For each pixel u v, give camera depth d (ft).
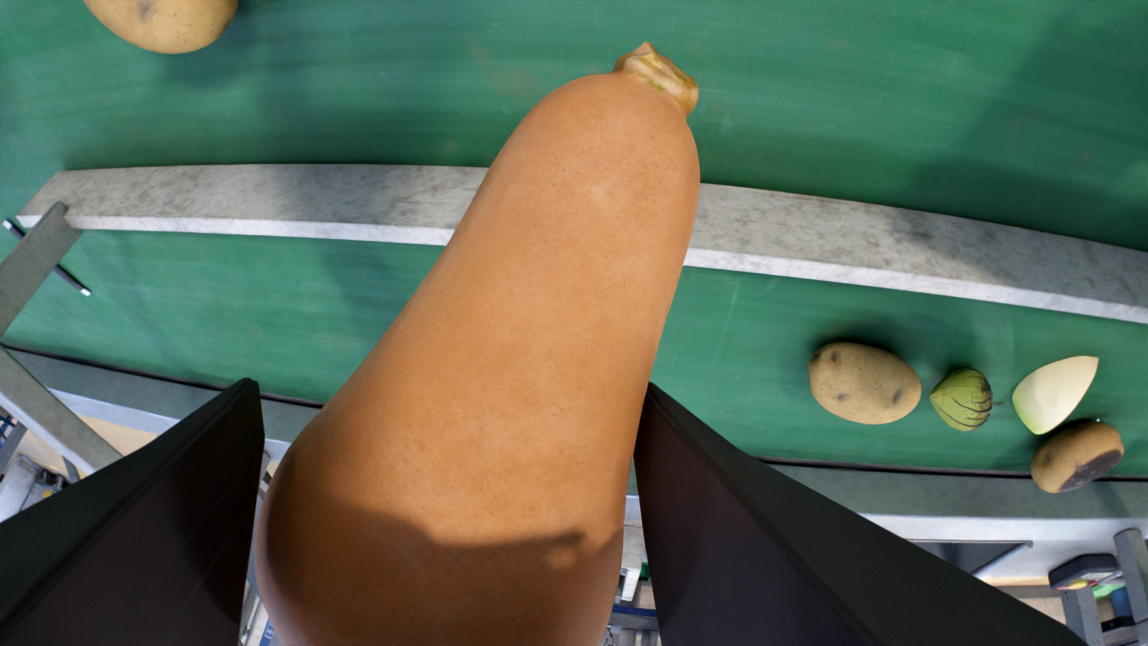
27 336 1.940
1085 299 0.799
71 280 1.510
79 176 1.109
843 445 1.599
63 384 1.927
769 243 0.878
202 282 1.434
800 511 0.205
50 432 0.992
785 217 0.917
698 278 1.174
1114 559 1.777
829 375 1.172
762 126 0.886
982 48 0.702
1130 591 1.431
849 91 0.808
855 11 0.711
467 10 0.803
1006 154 0.823
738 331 1.281
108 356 1.912
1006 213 0.910
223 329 1.603
